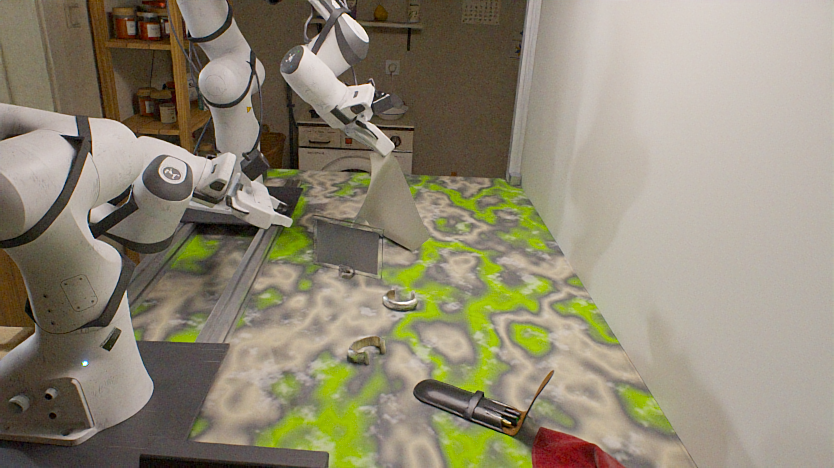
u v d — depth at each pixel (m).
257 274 1.266
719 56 0.809
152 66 2.563
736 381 0.741
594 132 1.295
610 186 1.189
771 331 0.678
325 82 1.219
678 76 0.923
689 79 0.888
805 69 0.639
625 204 1.110
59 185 0.634
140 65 2.483
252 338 1.066
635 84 1.086
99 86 2.149
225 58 1.382
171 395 0.841
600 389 0.978
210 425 0.853
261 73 1.505
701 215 0.839
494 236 1.572
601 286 1.217
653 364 0.969
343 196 1.811
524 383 0.983
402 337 1.094
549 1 1.721
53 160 0.637
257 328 1.098
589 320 1.186
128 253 2.378
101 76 2.109
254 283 1.234
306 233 1.528
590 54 1.342
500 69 3.486
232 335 1.072
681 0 0.923
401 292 1.256
